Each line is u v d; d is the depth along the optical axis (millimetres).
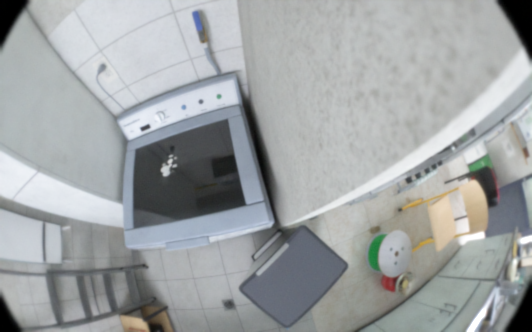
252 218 475
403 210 1311
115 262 970
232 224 470
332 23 76
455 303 418
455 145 586
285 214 550
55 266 383
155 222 493
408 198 1351
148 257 1226
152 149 605
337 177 143
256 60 351
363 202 1371
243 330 996
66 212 435
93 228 861
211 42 465
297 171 276
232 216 478
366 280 1107
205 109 625
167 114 593
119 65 387
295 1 99
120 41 312
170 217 695
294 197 348
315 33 99
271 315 575
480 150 1116
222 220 475
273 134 406
